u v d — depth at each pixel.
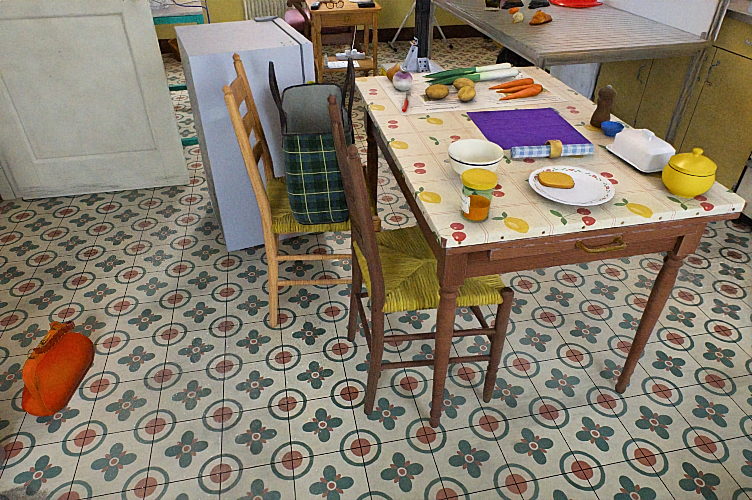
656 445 1.534
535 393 1.688
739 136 2.407
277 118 2.053
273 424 1.591
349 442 1.541
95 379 1.732
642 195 1.233
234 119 1.459
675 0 2.564
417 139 1.494
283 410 1.633
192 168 2.987
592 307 2.027
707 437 1.557
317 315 1.987
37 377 1.556
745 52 2.326
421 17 2.762
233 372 1.757
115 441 1.542
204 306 2.027
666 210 1.178
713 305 2.037
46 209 2.616
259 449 1.521
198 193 2.751
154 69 2.451
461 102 1.738
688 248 1.334
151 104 2.538
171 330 1.920
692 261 2.271
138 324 1.945
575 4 2.980
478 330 1.473
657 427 1.585
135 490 1.419
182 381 1.726
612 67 3.229
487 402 1.655
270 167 1.903
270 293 1.837
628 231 1.180
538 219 1.146
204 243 2.376
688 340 1.883
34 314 1.988
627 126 1.575
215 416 1.614
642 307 2.027
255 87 1.954
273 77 1.640
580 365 1.785
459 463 1.486
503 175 1.315
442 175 1.314
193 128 3.462
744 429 1.579
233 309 2.014
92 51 2.361
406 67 2.888
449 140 1.489
